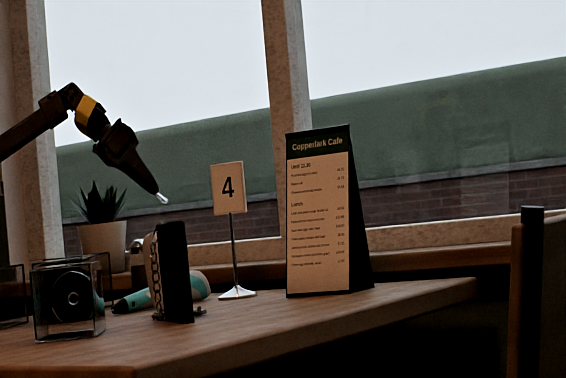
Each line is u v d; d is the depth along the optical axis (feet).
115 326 4.945
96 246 7.028
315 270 5.344
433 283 5.242
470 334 5.682
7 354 4.270
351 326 4.485
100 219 7.085
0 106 7.752
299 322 4.245
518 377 3.316
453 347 5.744
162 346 3.973
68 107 5.162
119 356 3.817
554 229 3.480
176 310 4.779
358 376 6.099
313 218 5.376
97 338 4.508
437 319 5.790
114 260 7.062
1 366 3.923
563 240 3.550
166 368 3.644
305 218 5.401
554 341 3.539
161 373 3.625
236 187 5.723
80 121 5.151
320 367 6.244
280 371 6.410
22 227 7.852
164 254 4.856
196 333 4.277
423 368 5.856
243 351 3.953
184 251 4.702
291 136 5.482
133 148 5.179
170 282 4.818
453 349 5.745
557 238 3.506
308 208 5.397
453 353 5.746
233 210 5.737
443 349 5.779
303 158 5.438
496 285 5.579
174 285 4.769
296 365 6.341
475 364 5.674
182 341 4.060
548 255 3.451
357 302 4.762
